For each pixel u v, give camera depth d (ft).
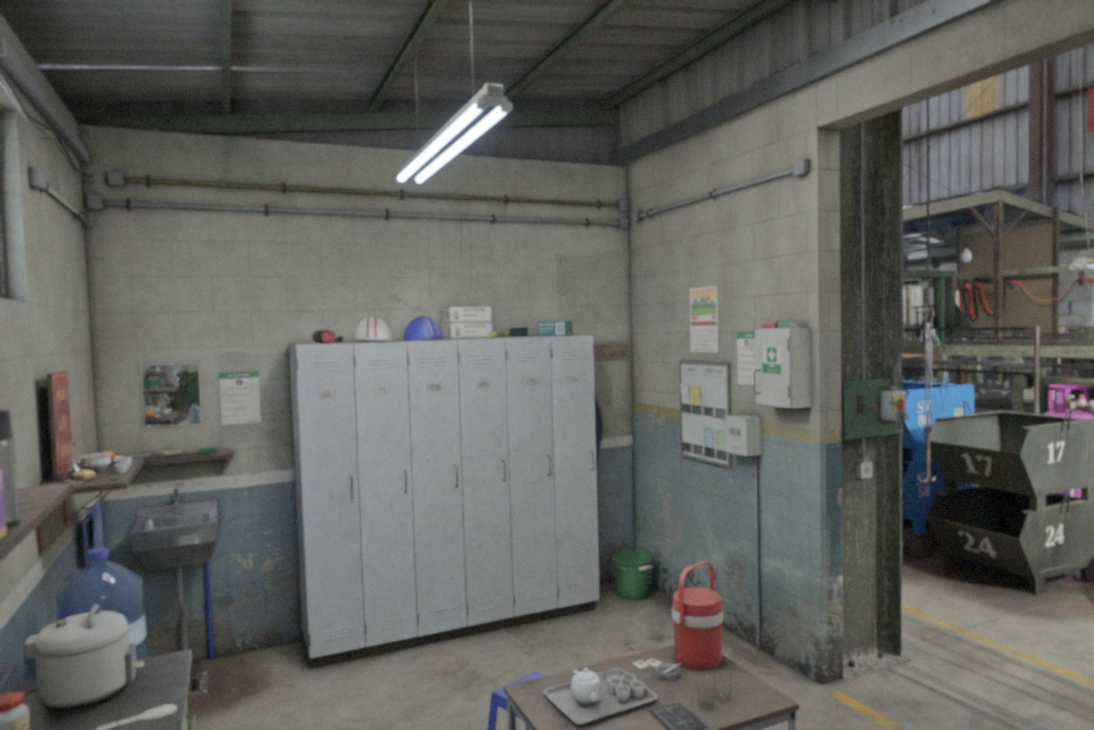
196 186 13.239
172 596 13.304
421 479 13.618
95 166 12.582
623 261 16.978
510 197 15.762
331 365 12.865
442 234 15.166
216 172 13.367
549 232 16.172
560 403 14.758
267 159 13.718
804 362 11.794
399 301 14.842
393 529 13.431
